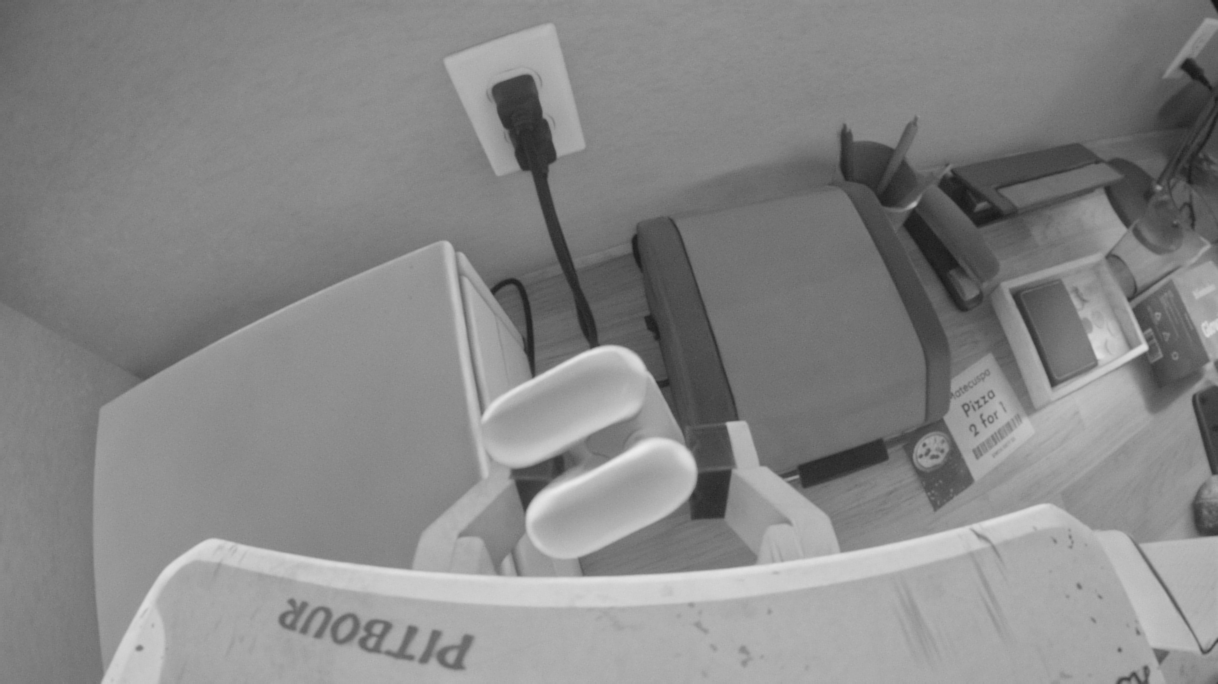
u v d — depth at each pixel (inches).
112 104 7.00
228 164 10.36
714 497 4.37
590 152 14.42
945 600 2.44
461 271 12.29
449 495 9.23
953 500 13.37
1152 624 5.70
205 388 11.32
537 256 18.44
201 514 9.83
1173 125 17.31
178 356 16.59
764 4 10.56
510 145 13.11
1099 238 15.70
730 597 2.78
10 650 6.21
